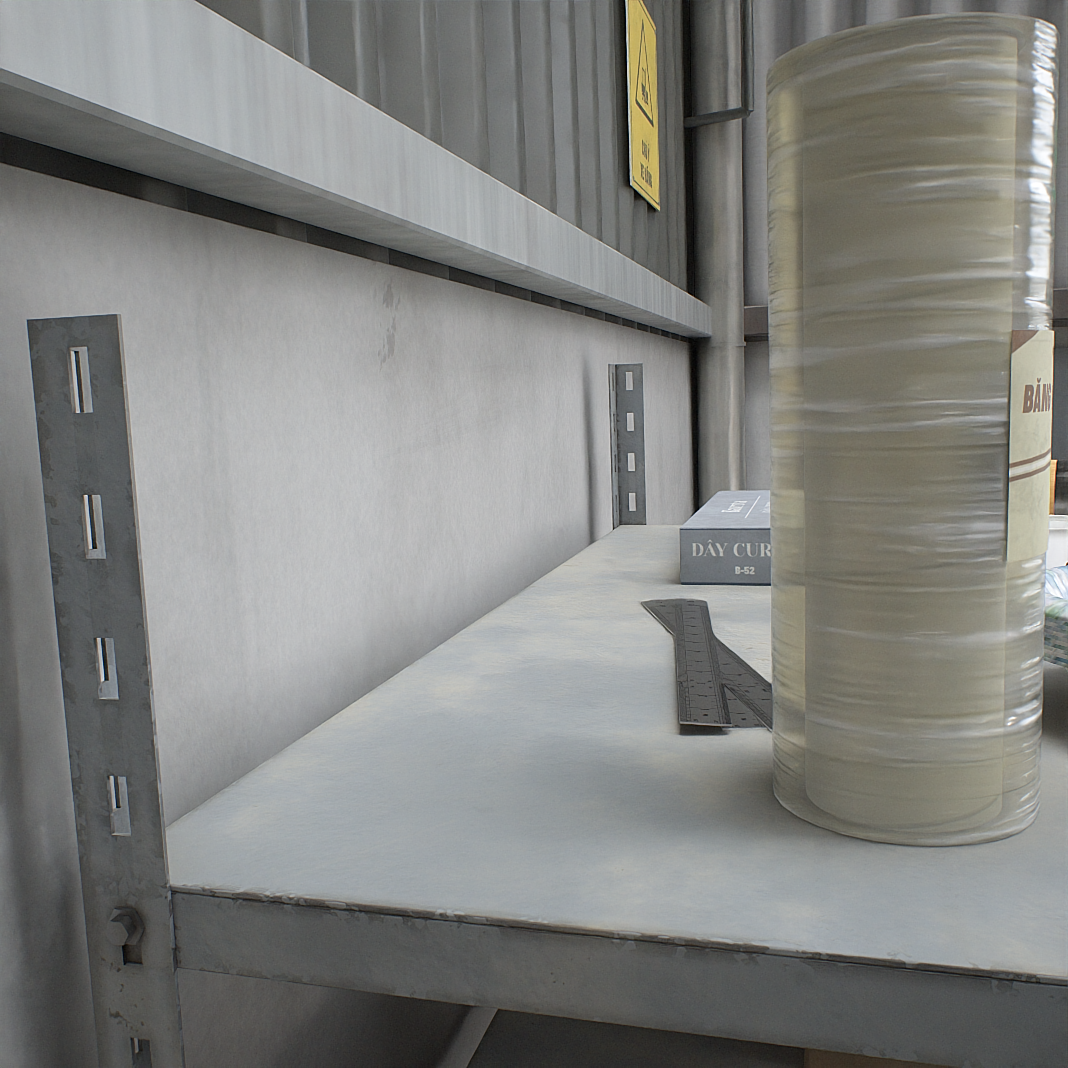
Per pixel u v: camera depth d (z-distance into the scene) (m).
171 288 0.489
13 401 0.395
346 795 0.458
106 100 0.370
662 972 0.333
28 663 0.402
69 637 0.373
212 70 0.433
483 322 0.922
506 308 0.986
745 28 2.053
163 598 0.483
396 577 0.739
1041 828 0.398
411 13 0.788
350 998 0.669
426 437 0.793
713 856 0.385
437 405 0.815
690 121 2.139
